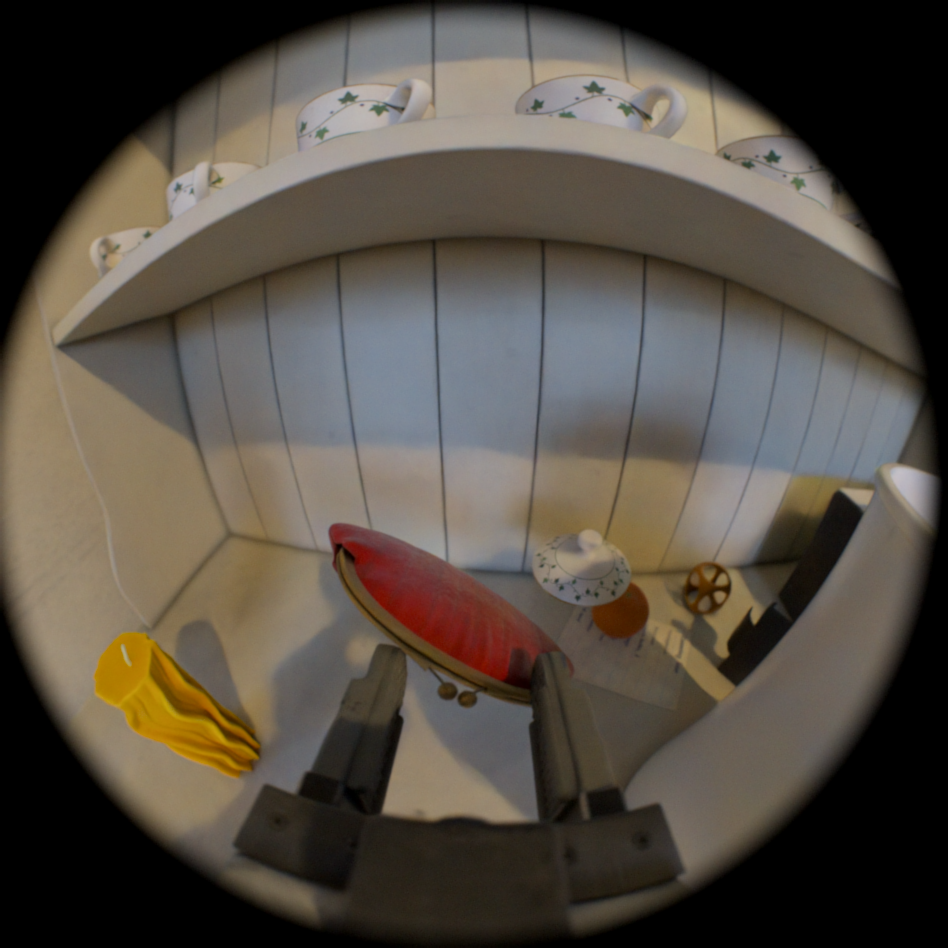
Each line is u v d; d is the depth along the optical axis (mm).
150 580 275
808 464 263
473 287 251
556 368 277
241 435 355
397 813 152
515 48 110
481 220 172
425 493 358
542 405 295
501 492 345
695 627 289
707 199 70
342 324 280
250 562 401
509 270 240
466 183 105
